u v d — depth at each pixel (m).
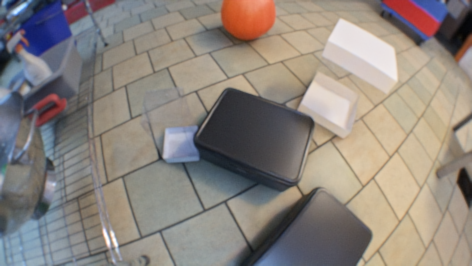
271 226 0.451
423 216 0.413
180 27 0.946
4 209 0.139
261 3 0.642
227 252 0.417
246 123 0.489
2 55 1.032
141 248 0.410
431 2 0.727
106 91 0.700
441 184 0.464
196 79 0.718
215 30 0.916
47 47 0.488
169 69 0.753
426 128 0.613
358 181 0.505
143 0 1.274
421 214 0.418
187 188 0.504
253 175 0.449
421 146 0.563
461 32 2.055
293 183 0.414
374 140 0.581
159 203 0.479
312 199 0.385
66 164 0.523
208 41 0.859
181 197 0.490
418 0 0.833
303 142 0.461
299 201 0.464
